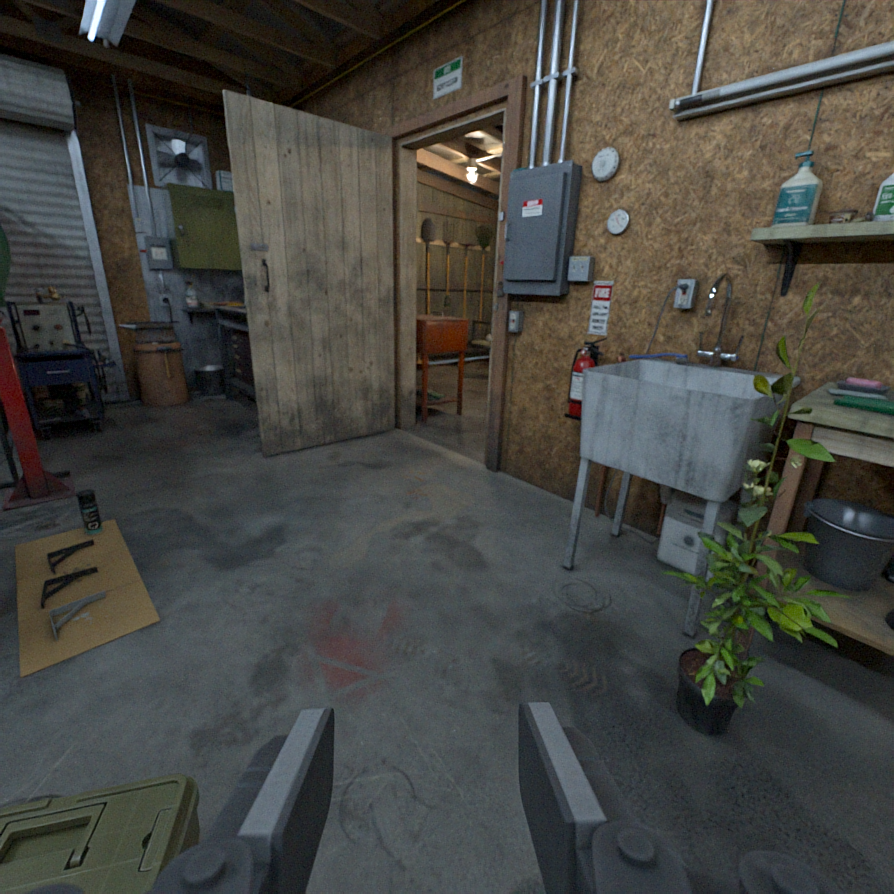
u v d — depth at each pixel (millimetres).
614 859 61
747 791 1062
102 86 3609
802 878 57
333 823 970
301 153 2623
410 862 909
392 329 3337
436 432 3596
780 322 1639
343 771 1074
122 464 2775
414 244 3261
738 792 1059
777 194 1577
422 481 2685
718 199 1711
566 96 2023
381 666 1373
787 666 1427
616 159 1939
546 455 2562
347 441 3319
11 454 2393
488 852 930
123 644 1421
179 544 1964
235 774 1059
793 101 1501
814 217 1516
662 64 1766
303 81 3741
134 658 1371
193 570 1793
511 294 2524
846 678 1390
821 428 1184
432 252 6273
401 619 1570
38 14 3289
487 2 2299
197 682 1297
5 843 733
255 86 4062
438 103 2675
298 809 75
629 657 1441
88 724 1165
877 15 1328
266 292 2692
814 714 1265
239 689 1279
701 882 63
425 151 5044
